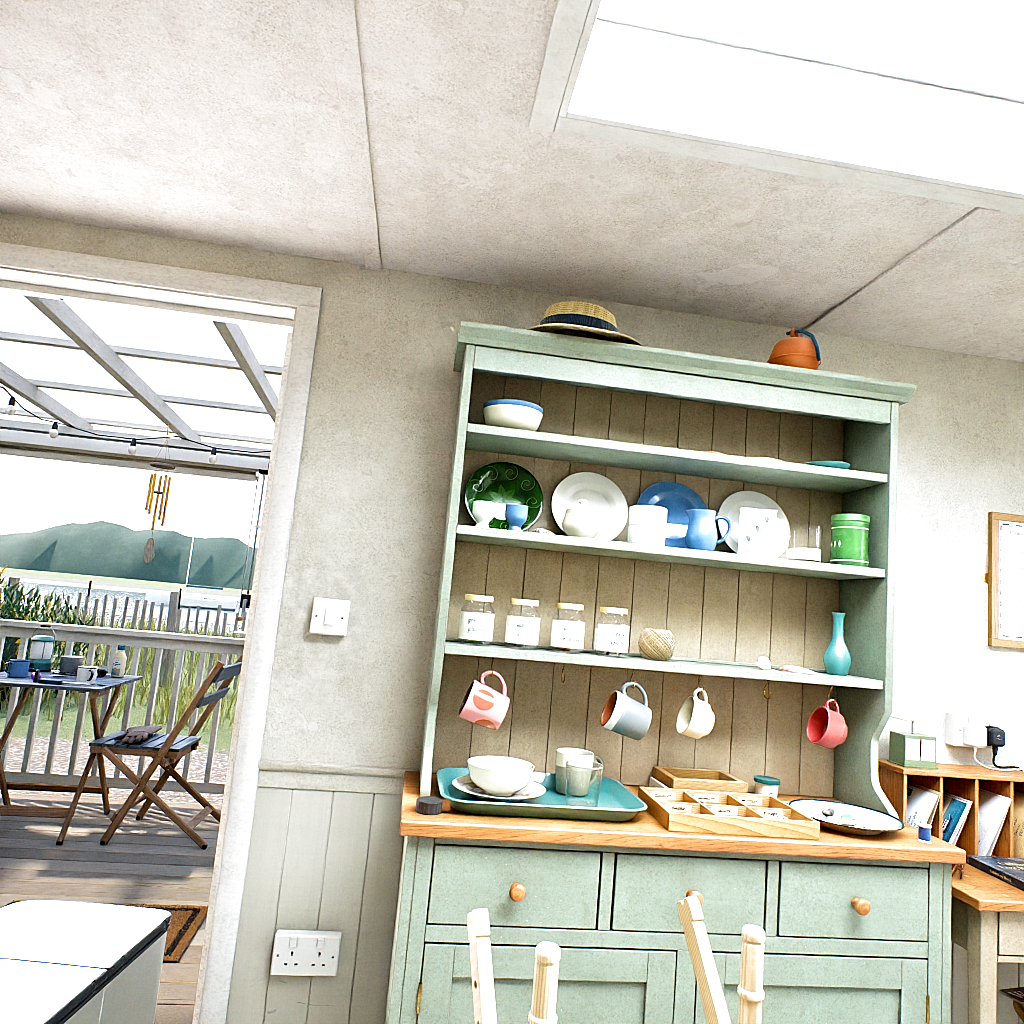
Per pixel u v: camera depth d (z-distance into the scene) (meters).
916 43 1.314
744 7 1.274
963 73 1.321
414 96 1.228
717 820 1.418
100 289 1.811
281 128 1.346
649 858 1.393
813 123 1.283
